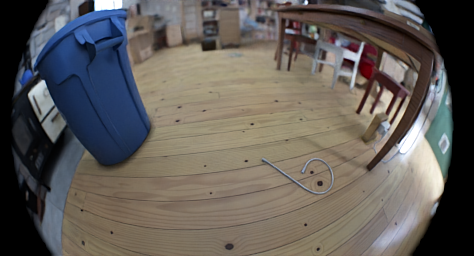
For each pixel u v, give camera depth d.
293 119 0.807
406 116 0.226
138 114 0.626
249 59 1.862
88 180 0.449
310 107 0.907
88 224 0.266
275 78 1.299
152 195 0.463
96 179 0.468
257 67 1.564
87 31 0.196
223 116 0.844
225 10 1.980
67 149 0.587
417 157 0.357
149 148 0.657
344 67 2.066
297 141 0.671
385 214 0.252
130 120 0.562
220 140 0.696
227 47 2.738
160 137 0.719
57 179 0.349
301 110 0.879
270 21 3.767
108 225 0.310
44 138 0.297
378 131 0.514
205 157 0.619
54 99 0.203
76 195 0.349
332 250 0.253
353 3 2.409
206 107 0.925
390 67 1.218
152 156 0.618
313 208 0.405
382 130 0.480
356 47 2.274
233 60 1.824
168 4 3.032
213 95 1.047
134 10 1.921
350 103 0.974
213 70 1.507
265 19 3.706
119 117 0.491
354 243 0.235
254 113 0.859
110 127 0.447
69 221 0.205
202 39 3.942
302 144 0.654
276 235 0.352
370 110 0.853
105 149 0.472
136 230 0.335
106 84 0.383
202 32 3.776
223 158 0.613
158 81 1.386
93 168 0.516
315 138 0.679
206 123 0.799
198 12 3.275
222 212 0.430
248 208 0.439
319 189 0.461
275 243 0.330
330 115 0.834
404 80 1.798
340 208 0.375
